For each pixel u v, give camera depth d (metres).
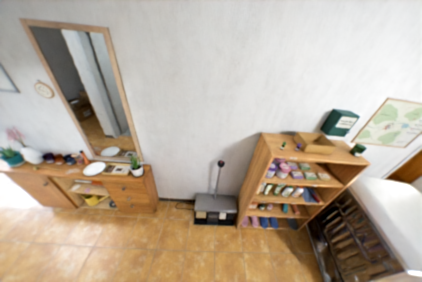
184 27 0.787
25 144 1.279
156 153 1.361
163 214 1.723
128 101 1.045
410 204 1.097
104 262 1.297
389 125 1.187
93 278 1.201
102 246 1.391
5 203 1.573
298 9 0.743
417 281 0.838
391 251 0.909
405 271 0.806
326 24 0.782
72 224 1.507
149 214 1.702
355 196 1.219
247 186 1.438
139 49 0.848
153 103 1.057
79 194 1.560
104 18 0.756
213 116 1.128
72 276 1.191
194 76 0.946
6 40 0.799
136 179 1.269
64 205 1.535
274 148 1.028
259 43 0.837
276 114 1.123
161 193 1.769
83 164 1.327
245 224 1.655
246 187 1.468
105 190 1.491
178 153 1.364
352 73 0.939
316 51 0.862
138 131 1.207
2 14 0.727
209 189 1.725
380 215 1.025
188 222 1.685
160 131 1.209
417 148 1.350
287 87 0.995
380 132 1.231
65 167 1.273
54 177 1.289
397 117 1.141
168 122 1.157
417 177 2.383
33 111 1.080
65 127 1.173
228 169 1.509
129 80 0.955
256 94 1.024
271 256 1.504
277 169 1.188
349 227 1.223
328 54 0.872
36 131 1.193
